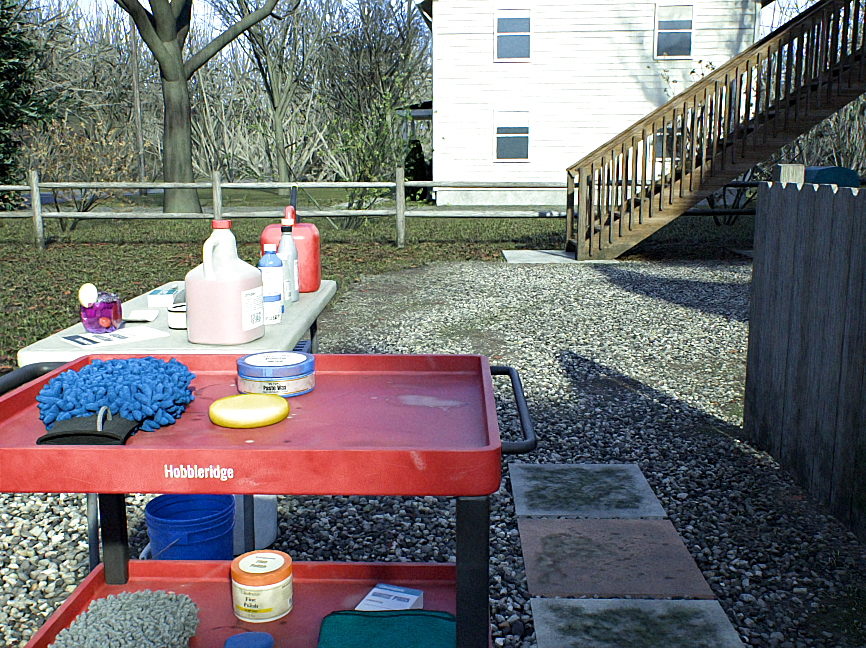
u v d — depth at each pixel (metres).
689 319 6.479
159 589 1.378
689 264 9.949
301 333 2.253
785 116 10.009
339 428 1.061
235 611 1.290
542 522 2.798
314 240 2.798
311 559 2.568
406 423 1.080
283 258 2.496
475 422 1.083
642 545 2.625
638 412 4.039
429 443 1.002
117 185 12.334
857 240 2.531
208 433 1.045
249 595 1.266
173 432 1.049
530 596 2.337
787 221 3.070
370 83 47.571
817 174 9.198
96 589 1.367
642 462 3.384
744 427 3.537
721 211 12.112
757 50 9.904
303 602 1.334
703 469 3.303
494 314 6.719
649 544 2.632
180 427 1.069
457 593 0.918
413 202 26.414
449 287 8.186
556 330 6.045
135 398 1.044
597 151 11.118
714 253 11.216
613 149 10.136
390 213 12.281
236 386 1.267
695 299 7.394
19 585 2.418
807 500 2.974
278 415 1.077
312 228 2.829
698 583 2.385
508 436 3.705
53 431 0.986
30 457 0.903
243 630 1.255
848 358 2.589
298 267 2.777
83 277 9.387
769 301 3.252
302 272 2.782
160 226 16.690
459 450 0.886
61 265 10.301
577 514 2.860
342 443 1.004
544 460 3.412
